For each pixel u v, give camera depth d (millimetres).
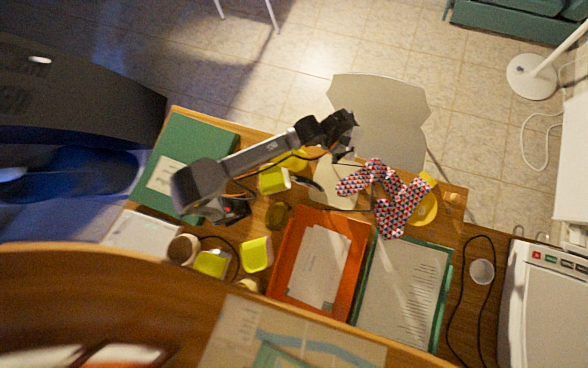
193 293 544
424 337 854
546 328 825
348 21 2086
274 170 986
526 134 1782
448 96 1880
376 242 947
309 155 1048
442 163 1752
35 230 1749
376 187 1004
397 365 496
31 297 567
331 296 901
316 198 1000
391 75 1943
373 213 979
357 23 2078
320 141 755
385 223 950
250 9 2156
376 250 937
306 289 910
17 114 1275
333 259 934
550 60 1648
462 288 1003
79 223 1742
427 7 2093
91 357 503
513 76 1880
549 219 1626
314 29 2079
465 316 981
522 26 1820
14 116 1247
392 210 959
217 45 2074
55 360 508
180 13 2180
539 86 1842
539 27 1782
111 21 2187
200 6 2189
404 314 876
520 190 1684
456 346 956
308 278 920
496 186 1697
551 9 1619
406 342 852
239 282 842
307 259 937
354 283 872
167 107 1945
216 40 2088
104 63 2075
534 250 897
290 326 520
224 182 643
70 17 2202
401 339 855
